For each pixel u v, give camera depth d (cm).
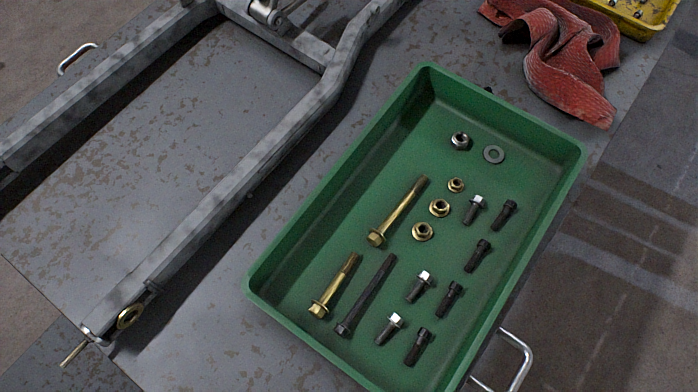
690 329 98.0
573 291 101.5
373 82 57.1
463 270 47.0
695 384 93.5
